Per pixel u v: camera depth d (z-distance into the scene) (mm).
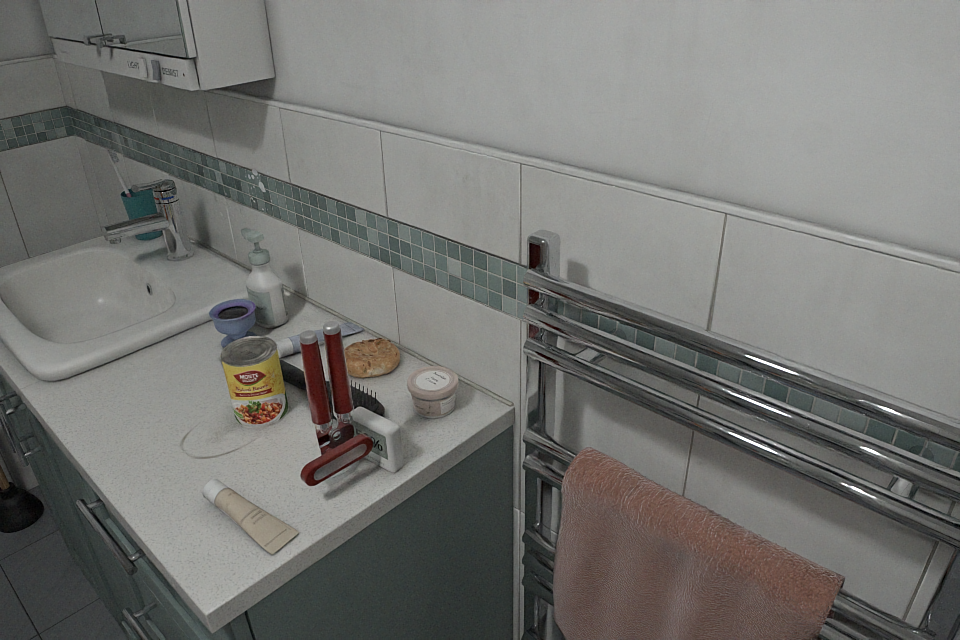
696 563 698
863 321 603
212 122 1294
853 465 659
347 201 1082
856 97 549
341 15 945
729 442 635
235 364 908
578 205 775
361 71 960
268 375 925
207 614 688
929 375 579
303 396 1015
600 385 722
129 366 1097
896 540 655
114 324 1442
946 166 523
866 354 611
